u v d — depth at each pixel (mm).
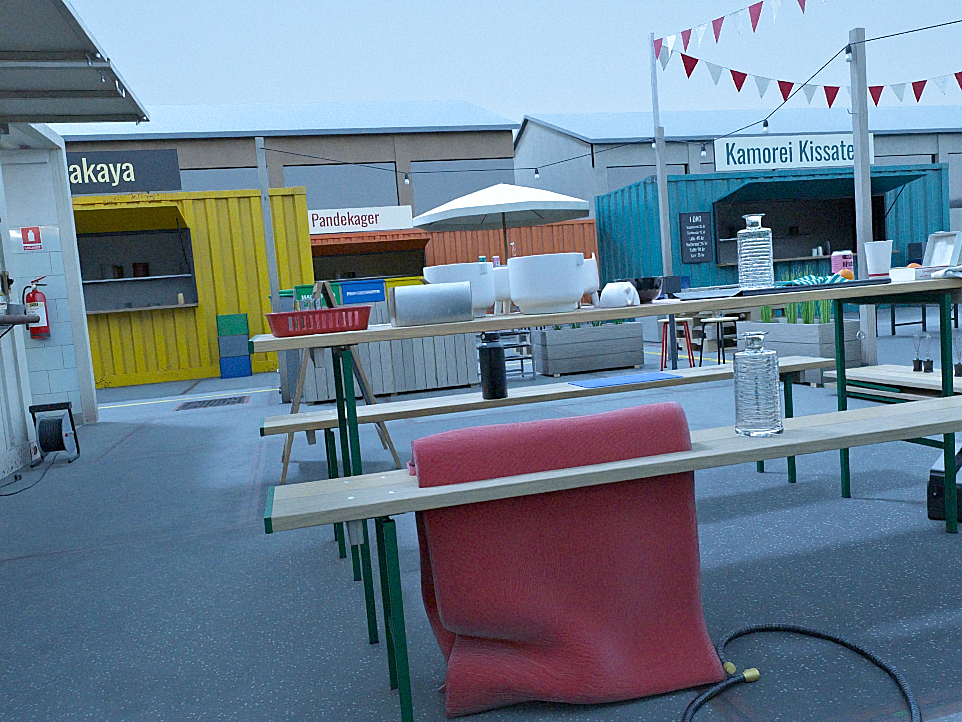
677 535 1613
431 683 1659
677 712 1471
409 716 1448
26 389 4981
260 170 6812
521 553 1525
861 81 5080
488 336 2633
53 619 2205
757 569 2150
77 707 1681
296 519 1363
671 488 1605
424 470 1481
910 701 1418
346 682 1694
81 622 2165
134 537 2985
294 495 1499
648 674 1541
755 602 1935
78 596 2377
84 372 6586
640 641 1582
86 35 3147
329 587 2280
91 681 1799
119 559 2720
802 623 1799
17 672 1879
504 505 1507
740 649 1699
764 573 2117
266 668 1792
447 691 1498
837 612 1842
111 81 3883
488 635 1543
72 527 3212
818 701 1470
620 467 1512
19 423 4856
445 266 2091
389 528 1416
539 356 7519
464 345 6967
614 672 1515
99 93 4011
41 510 3563
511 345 7469
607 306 2060
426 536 1488
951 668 1549
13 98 3923
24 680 1832
